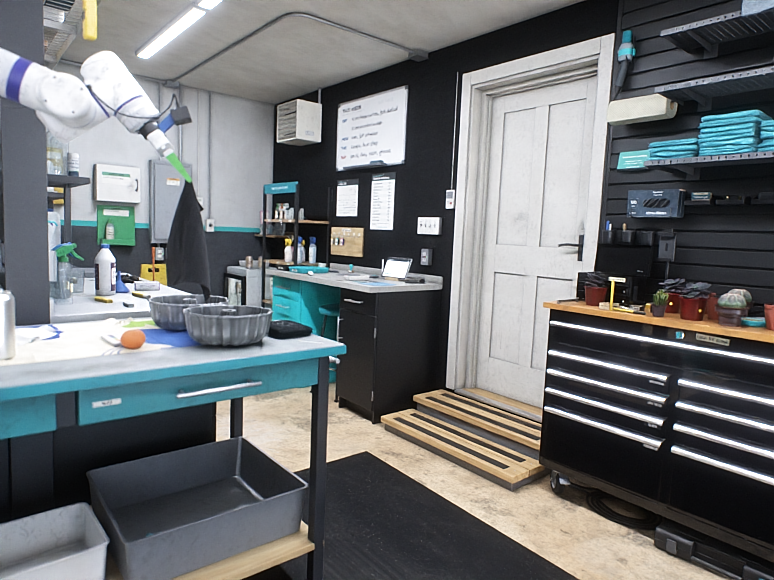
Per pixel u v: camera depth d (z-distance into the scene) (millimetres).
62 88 1190
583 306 2357
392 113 4009
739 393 1873
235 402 2162
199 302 1931
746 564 1929
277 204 4962
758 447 1843
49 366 1264
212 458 2078
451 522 2274
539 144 3209
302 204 5085
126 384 1291
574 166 3050
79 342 1521
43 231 1755
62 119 1229
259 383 1474
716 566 1994
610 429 2241
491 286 3527
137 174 4588
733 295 1936
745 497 1892
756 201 2144
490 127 3480
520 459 2751
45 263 1768
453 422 3239
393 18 3143
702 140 2104
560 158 3117
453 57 3530
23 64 1173
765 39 2178
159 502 1915
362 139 4306
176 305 1679
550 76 3063
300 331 1726
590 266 2802
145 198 4753
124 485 1874
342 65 4071
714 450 1964
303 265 4487
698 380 1999
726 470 1936
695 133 2392
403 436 3190
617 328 2235
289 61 4029
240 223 5353
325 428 1690
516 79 3179
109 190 4461
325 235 4793
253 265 5122
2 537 1518
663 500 2112
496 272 3508
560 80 3052
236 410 2168
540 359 3267
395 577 1894
